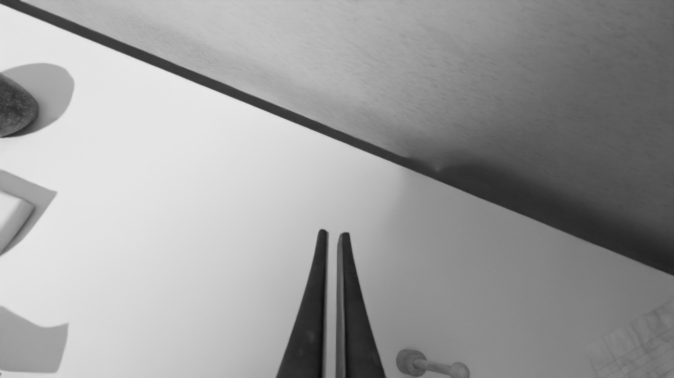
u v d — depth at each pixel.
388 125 0.431
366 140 0.474
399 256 0.378
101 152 0.370
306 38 0.359
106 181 0.361
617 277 0.406
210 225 0.360
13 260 0.324
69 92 0.388
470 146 0.409
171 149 0.382
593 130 0.329
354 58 0.358
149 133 0.385
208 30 0.401
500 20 0.272
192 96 0.408
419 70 0.342
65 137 0.370
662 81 0.268
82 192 0.354
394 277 0.369
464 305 0.369
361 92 0.398
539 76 0.301
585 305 0.388
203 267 0.346
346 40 0.343
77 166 0.362
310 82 0.414
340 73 0.384
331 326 0.344
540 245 0.406
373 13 0.307
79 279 0.326
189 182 0.373
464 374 0.240
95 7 0.439
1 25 0.405
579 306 0.387
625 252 0.481
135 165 0.371
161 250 0.345
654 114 0.293
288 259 0.360
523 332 0.368
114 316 0.320
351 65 0.368
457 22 0.286
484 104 0.349
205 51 0.435
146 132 0.385
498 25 0.276
